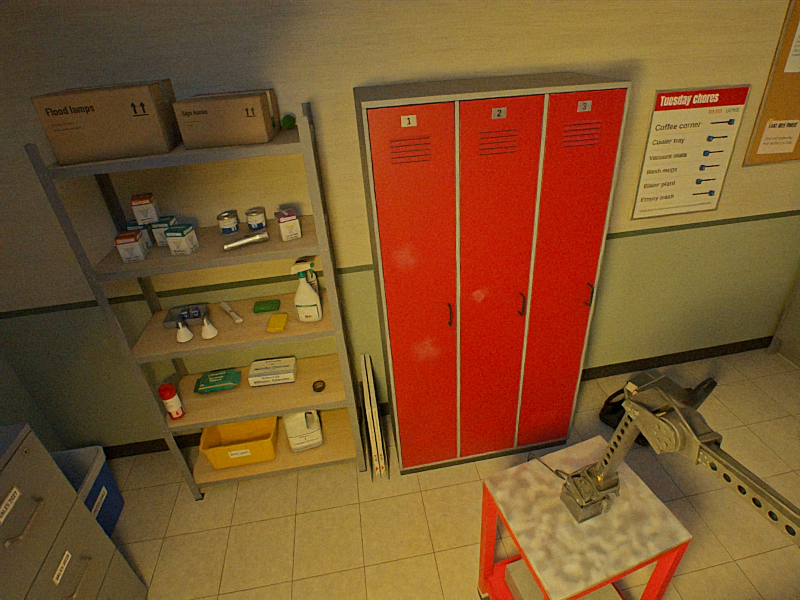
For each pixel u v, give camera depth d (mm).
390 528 2005
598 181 1592
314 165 1482
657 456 2243
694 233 2341
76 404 2219
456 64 1738
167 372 2216
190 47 1561
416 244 1595
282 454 2258
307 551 1934
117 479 2314
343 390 2073
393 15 1619
